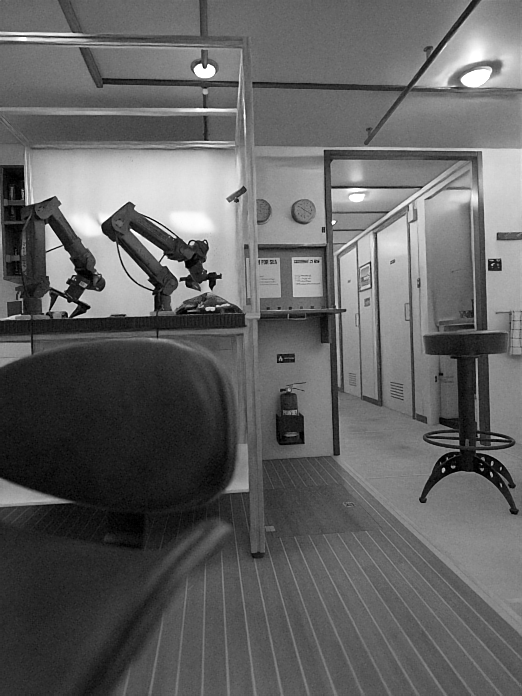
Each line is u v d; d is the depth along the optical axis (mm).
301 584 1459
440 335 2107
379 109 2569
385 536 1789
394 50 2044
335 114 2609
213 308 1861
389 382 4930
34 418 784
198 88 2295
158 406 710
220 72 2166
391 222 4710
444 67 2187
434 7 1784
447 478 2488
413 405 4285
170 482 672
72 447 776
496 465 2266
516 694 984
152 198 2458
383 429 3872
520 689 997
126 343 777
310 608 1326
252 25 1851
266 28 1872
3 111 2066
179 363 684
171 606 1361
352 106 2525
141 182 2454
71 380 791
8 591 555
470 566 1535
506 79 2308
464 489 2301
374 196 4149
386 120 2549
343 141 2970
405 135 2912
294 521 1969
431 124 2773
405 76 2251
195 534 440
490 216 3166
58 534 1916
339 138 2923
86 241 2439
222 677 1064
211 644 1183
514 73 2257
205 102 2291
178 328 1625
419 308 4103
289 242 3021
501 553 1618
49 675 360
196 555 412
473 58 2123
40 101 2364
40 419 785
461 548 1667
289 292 3011
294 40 1953
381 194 4098
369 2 1746
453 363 3940
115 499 746
